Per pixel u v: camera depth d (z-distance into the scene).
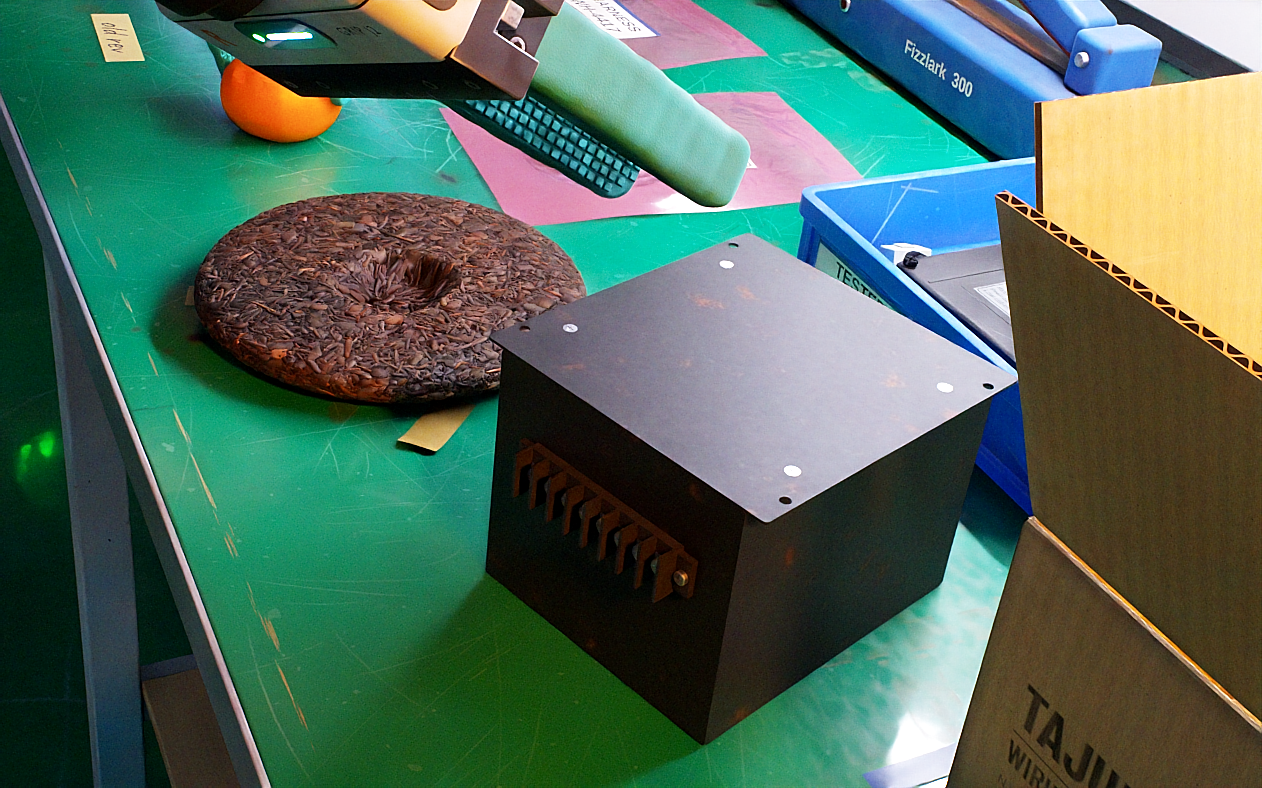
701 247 0.931
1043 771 0.540
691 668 0.593
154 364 0.771
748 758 0.602
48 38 1.063
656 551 0.578
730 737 0.610
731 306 0.655
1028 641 0.533
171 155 0.949
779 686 0.627
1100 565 0.493
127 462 0.746
